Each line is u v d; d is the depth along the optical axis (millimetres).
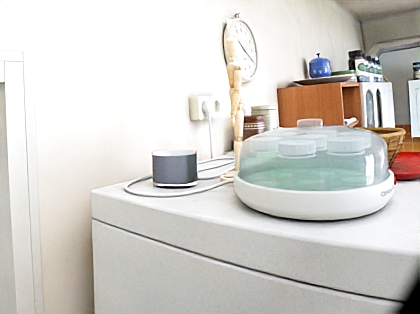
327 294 290
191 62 1036
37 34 734
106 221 627
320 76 1567
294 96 1331
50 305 674
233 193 549
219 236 424
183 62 1012
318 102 1238
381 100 1905
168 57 973
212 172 738
